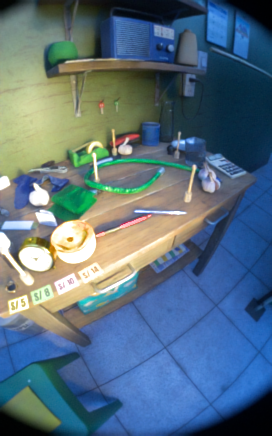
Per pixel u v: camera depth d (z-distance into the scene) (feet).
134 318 2.916
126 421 1.558
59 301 1.228
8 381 1.076
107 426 1.495
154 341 2.568
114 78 1.979
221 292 3.122
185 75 2.306
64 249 1.089
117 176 1.921
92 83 1.895
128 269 1.474
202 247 4.026
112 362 2.324
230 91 3.148
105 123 2.334
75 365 2.269
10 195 1.768
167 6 1.245
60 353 2.413
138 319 2.897
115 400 1.832
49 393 1.056
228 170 1.899
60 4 1.081
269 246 3.811
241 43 2.378
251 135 4.824
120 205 1.556
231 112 3.595
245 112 3.912
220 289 3.175
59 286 0.998
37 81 1.566
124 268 1.425
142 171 1.991
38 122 1.866
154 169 2.014
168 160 2.188
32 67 1.438
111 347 2.524
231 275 3.378
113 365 2.284
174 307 3.017
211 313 2.829
